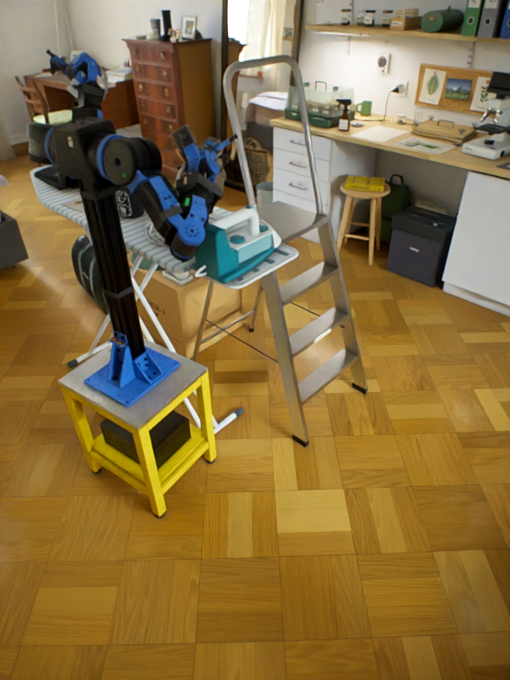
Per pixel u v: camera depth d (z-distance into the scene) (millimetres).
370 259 3057
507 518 1642
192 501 1722
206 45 3768
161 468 1657
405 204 3154
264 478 1796
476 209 2416
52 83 4498
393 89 2950
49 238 3481
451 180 3011
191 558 1553
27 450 1919
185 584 1485
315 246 3298
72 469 1842
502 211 2331
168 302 2209
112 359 1497
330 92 3319
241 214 1193
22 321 2644
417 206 3105
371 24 2735
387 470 1814
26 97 4350
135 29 4402
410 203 3228
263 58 1480
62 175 1165
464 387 2165
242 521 1656
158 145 4238
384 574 1499
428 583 1472
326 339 2466
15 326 2607
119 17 4479
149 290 2281
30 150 1194
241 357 2363
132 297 1399
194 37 3635
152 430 1663
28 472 1833
